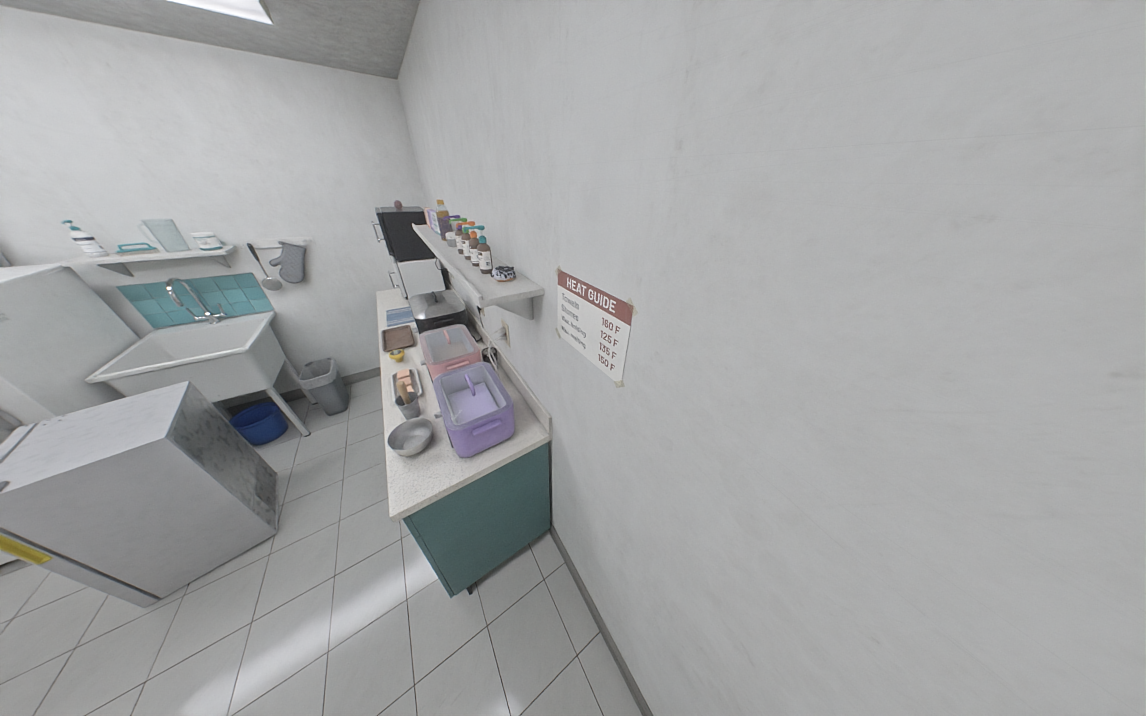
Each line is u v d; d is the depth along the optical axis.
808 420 0.305
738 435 0.384
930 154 0.194
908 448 0.244
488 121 0.810
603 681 1.090
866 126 0.215
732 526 0.437
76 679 1.061
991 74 0.169
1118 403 0.163
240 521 1.355
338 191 1.980
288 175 1.813
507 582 1.351
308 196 1.907
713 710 0.627
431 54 1.099
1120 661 0.185
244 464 1.489
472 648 1.158
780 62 0.247
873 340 0.244
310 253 2.044
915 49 0.188
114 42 1.317
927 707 0.282
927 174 0.198
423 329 1.505
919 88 0.191
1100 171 0.151
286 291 2.063
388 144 2.017
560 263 0.675
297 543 1.471
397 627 1.206
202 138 1.569
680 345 0.428
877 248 0.228
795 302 0.286
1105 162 0.149
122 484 1.039
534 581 1.357
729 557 0.460
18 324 1.195
